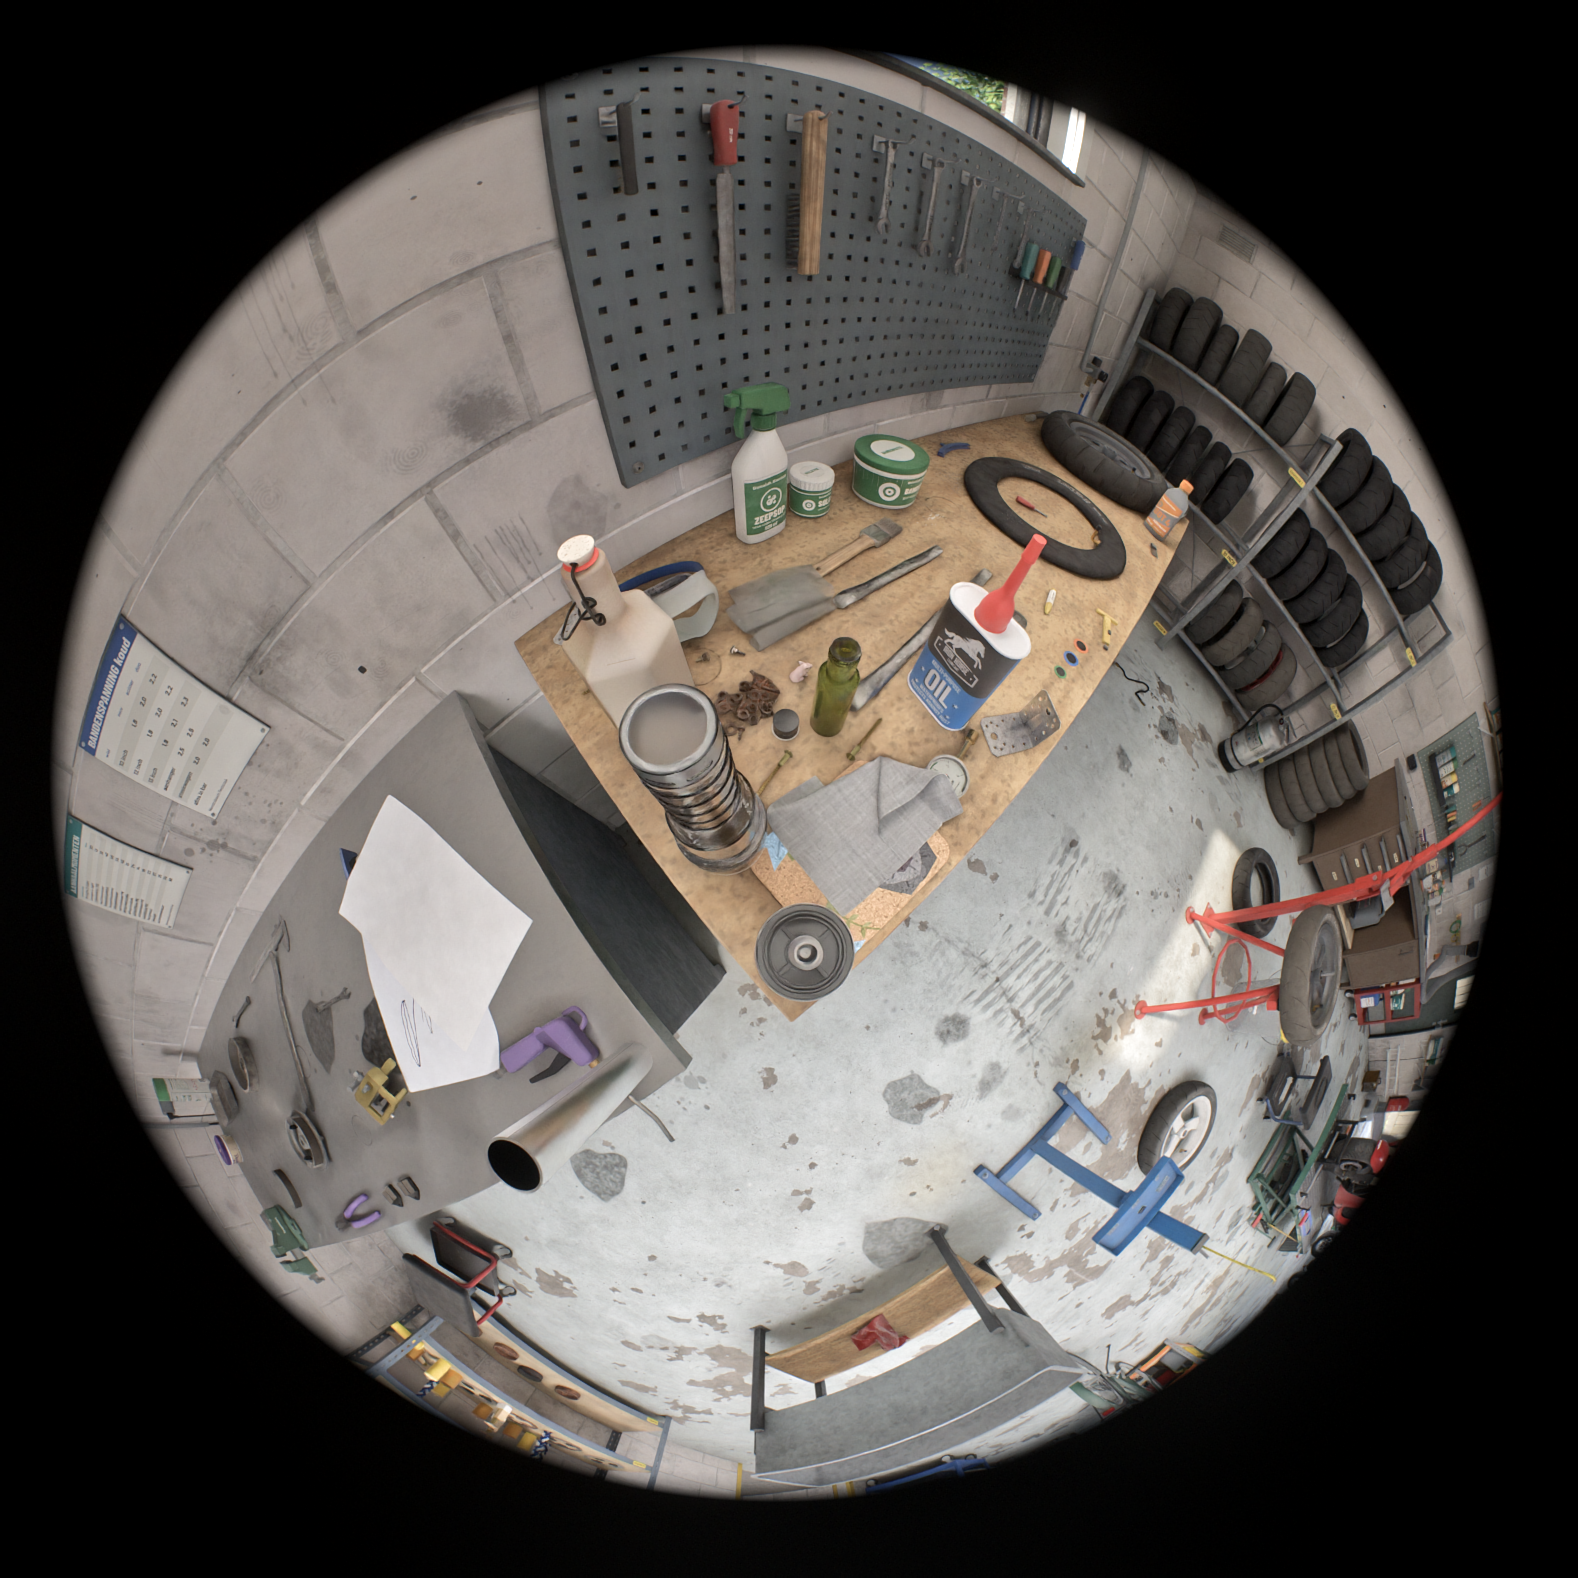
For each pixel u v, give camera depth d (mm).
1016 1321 330
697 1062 1104
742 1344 614
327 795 435
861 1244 847
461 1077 348
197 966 226
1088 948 1209
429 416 238
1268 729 1132
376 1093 289
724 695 526
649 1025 393
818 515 645
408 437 238
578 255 173
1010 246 324
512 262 150
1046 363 752
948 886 1299
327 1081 302
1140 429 1048
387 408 195
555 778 908
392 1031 356
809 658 547
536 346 254
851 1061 1110
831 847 457
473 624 491
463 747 500
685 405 423
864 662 546
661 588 582
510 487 380
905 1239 846
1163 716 1550
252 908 358
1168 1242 564
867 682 523
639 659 299
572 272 190
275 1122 222
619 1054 339
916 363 555
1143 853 1325
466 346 203
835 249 282
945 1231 846
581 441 395
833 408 568
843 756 500
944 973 1202
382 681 421
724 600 581
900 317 458
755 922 434
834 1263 814
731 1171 968
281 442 121
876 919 432
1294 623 920
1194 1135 784
